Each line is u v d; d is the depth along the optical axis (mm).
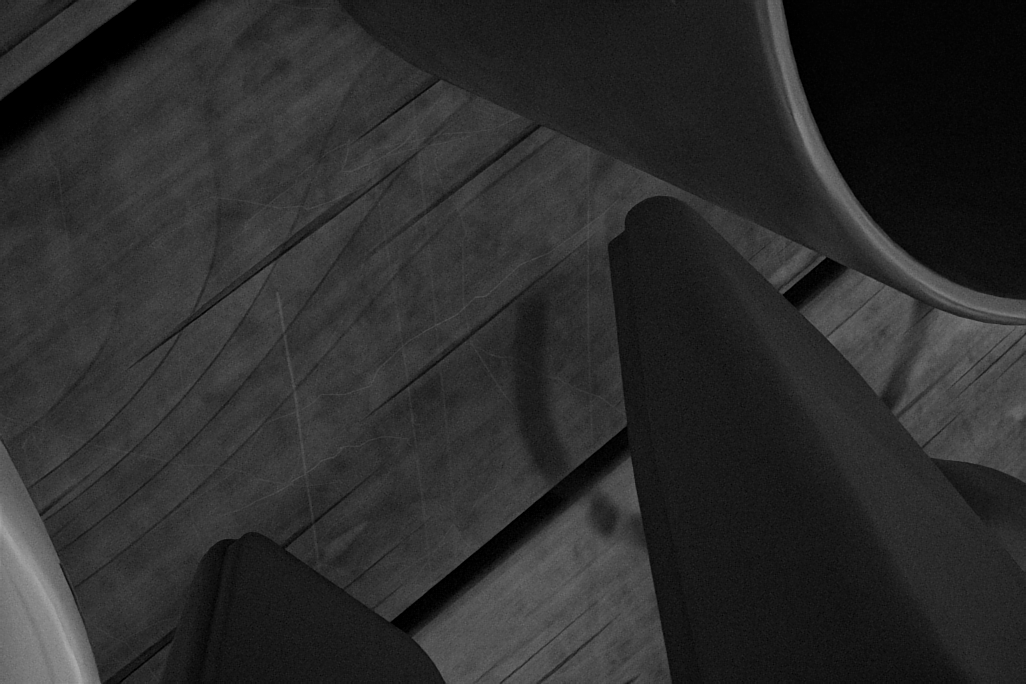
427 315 216
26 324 187
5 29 174
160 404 200
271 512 214
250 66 190
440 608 238
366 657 68
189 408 203
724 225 236
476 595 238
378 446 219
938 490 54
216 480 208
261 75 191
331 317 208
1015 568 56
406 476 223
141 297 194
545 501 245
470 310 219
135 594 208
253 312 202
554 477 237
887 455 50
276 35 190
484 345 222
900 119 174
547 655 250
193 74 187
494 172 213
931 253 140
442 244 213
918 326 266
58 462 196
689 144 128
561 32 134
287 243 201
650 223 55
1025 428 291
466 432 226
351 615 69
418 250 211
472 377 223
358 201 204
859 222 116
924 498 51
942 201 156
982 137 165
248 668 61
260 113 193
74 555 202
